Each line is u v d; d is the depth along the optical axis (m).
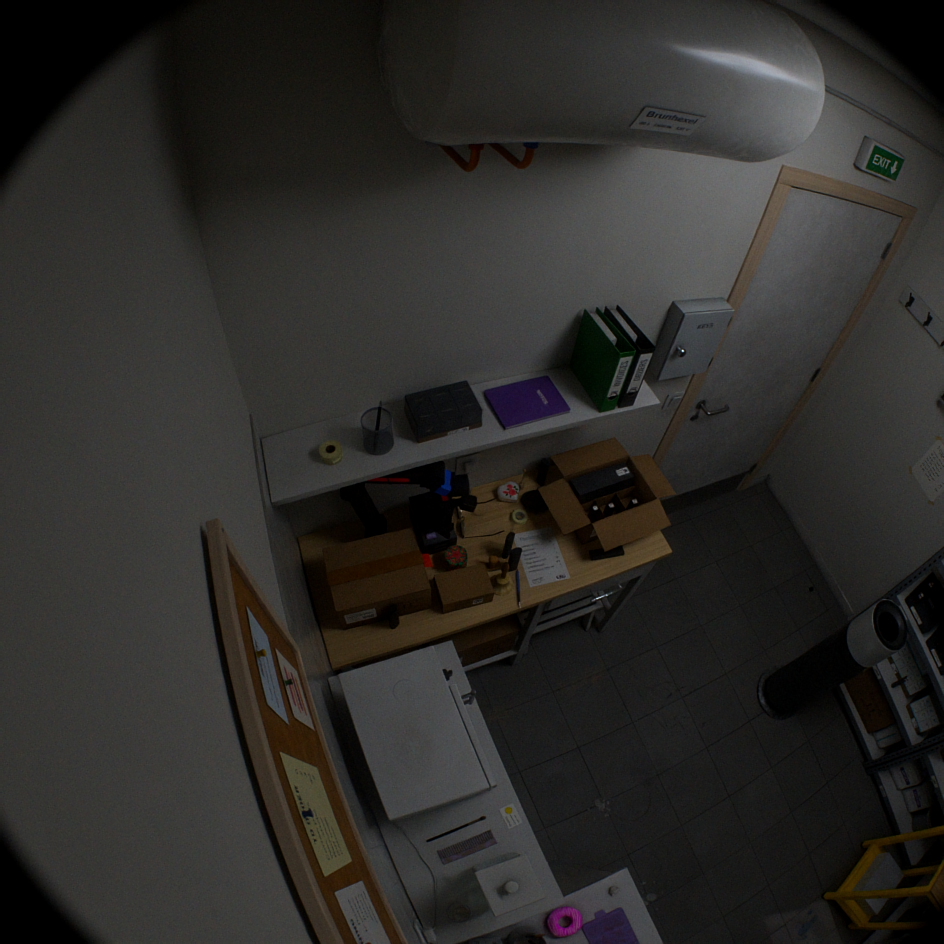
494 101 0.541
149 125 0.445
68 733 0.169
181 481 0.522
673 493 1.994
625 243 1.343
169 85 0.526
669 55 0.511
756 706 2.550
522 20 0.434
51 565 0.203
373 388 1.456
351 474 1.386
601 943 1.190
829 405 2.679
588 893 1.288
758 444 2.849
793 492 3.153
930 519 2.149
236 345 1.142
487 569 1.867
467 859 1.165
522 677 2.552
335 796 0.744
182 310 0.658
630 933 1.208
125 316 0.390
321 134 0.813
